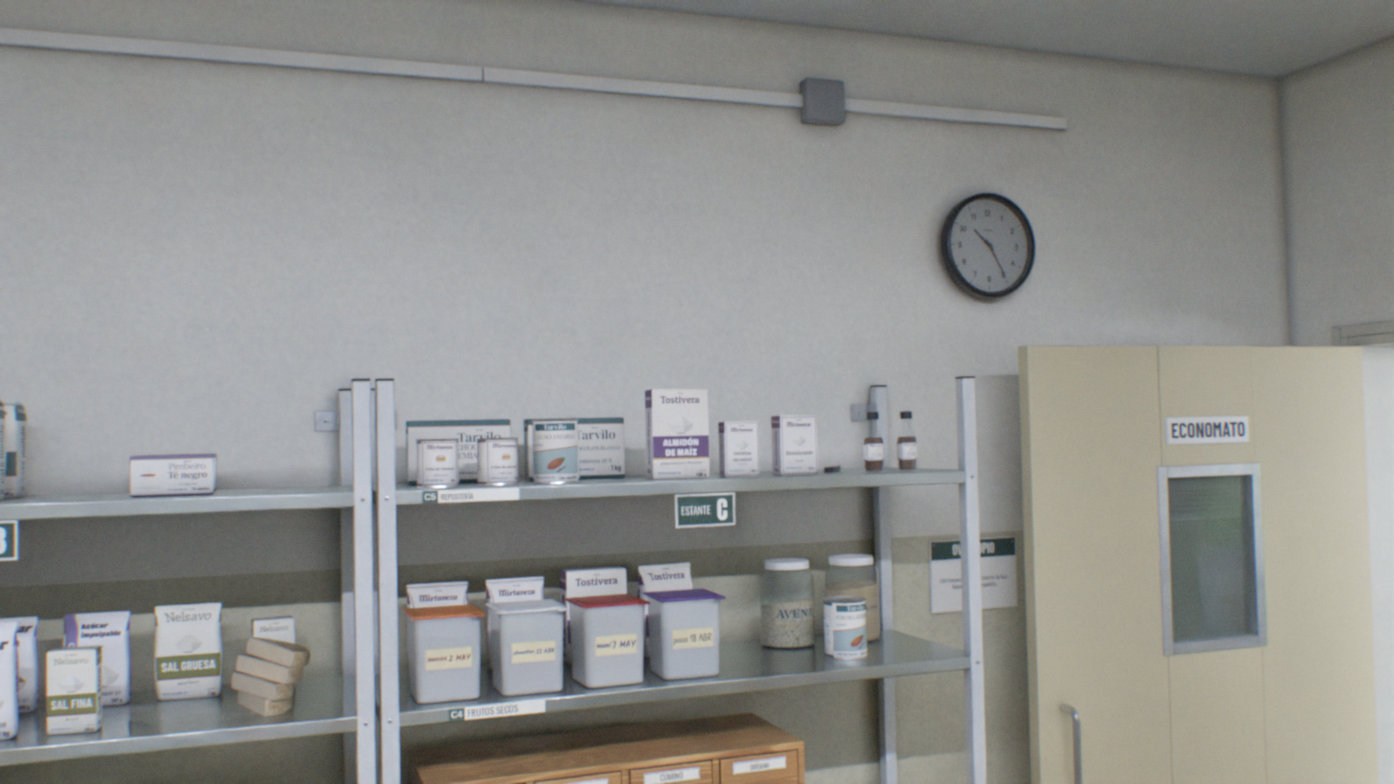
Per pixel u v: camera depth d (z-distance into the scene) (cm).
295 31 241.9
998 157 299.2
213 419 233.5
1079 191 307.4
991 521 293.9
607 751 227.7
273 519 236.5
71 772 222.2
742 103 275.0
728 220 273.1
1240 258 325.0
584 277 260.7
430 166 250.2
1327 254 317.6
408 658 233.6
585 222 261.3
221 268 235.2
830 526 278.7
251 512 235.2
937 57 294.3
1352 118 309.7
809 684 230.1
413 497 205.9
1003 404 296.6
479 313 252.5
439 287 249.8
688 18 271.8
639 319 264.7
